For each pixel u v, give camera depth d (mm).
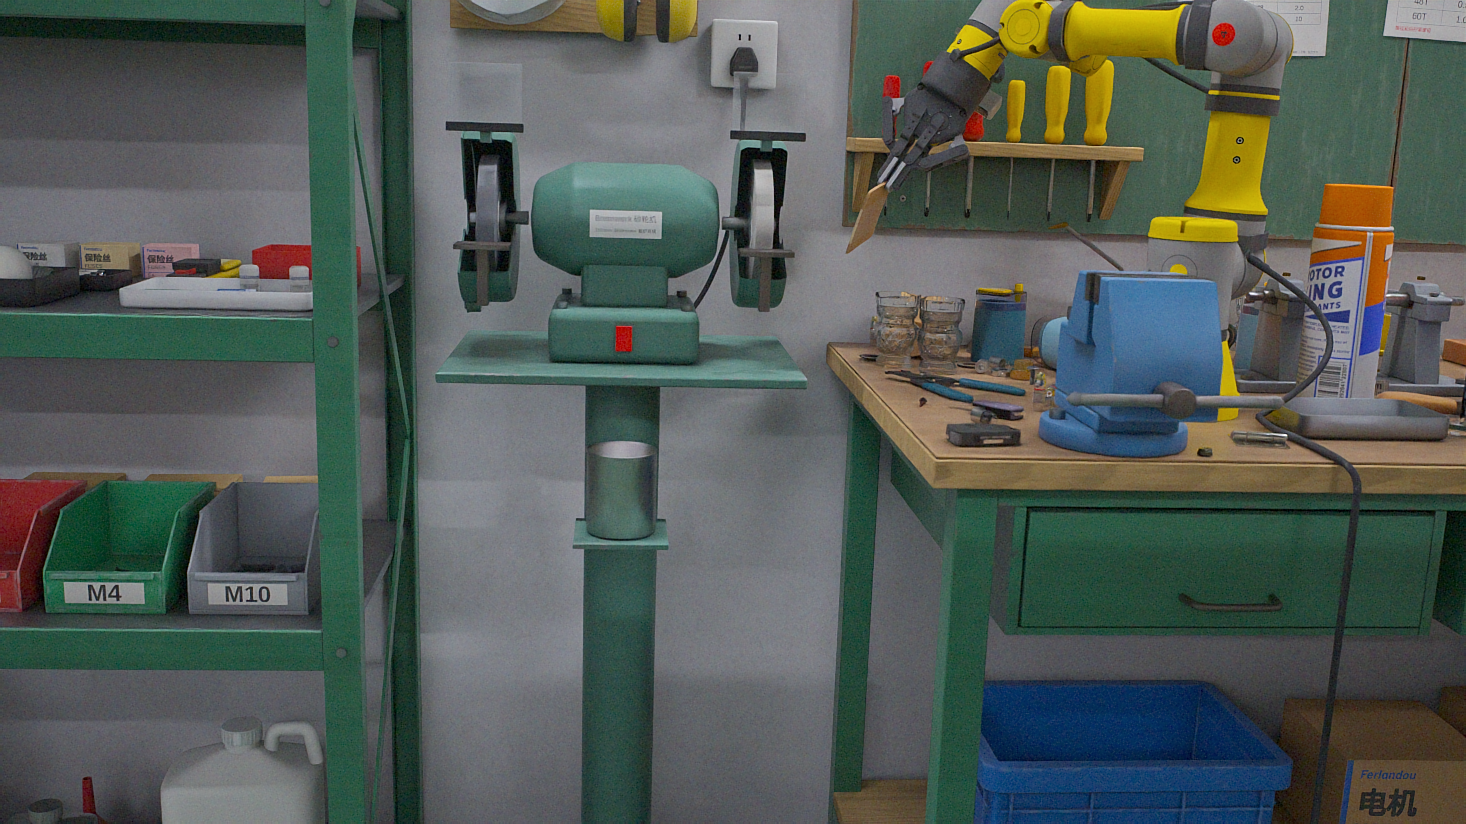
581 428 1929
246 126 1813
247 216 1836
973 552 1304
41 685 1945
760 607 2002
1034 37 1511
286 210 1838
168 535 1710
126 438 1884
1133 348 1200
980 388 1589
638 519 1461
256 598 1533
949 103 1670
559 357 1556
